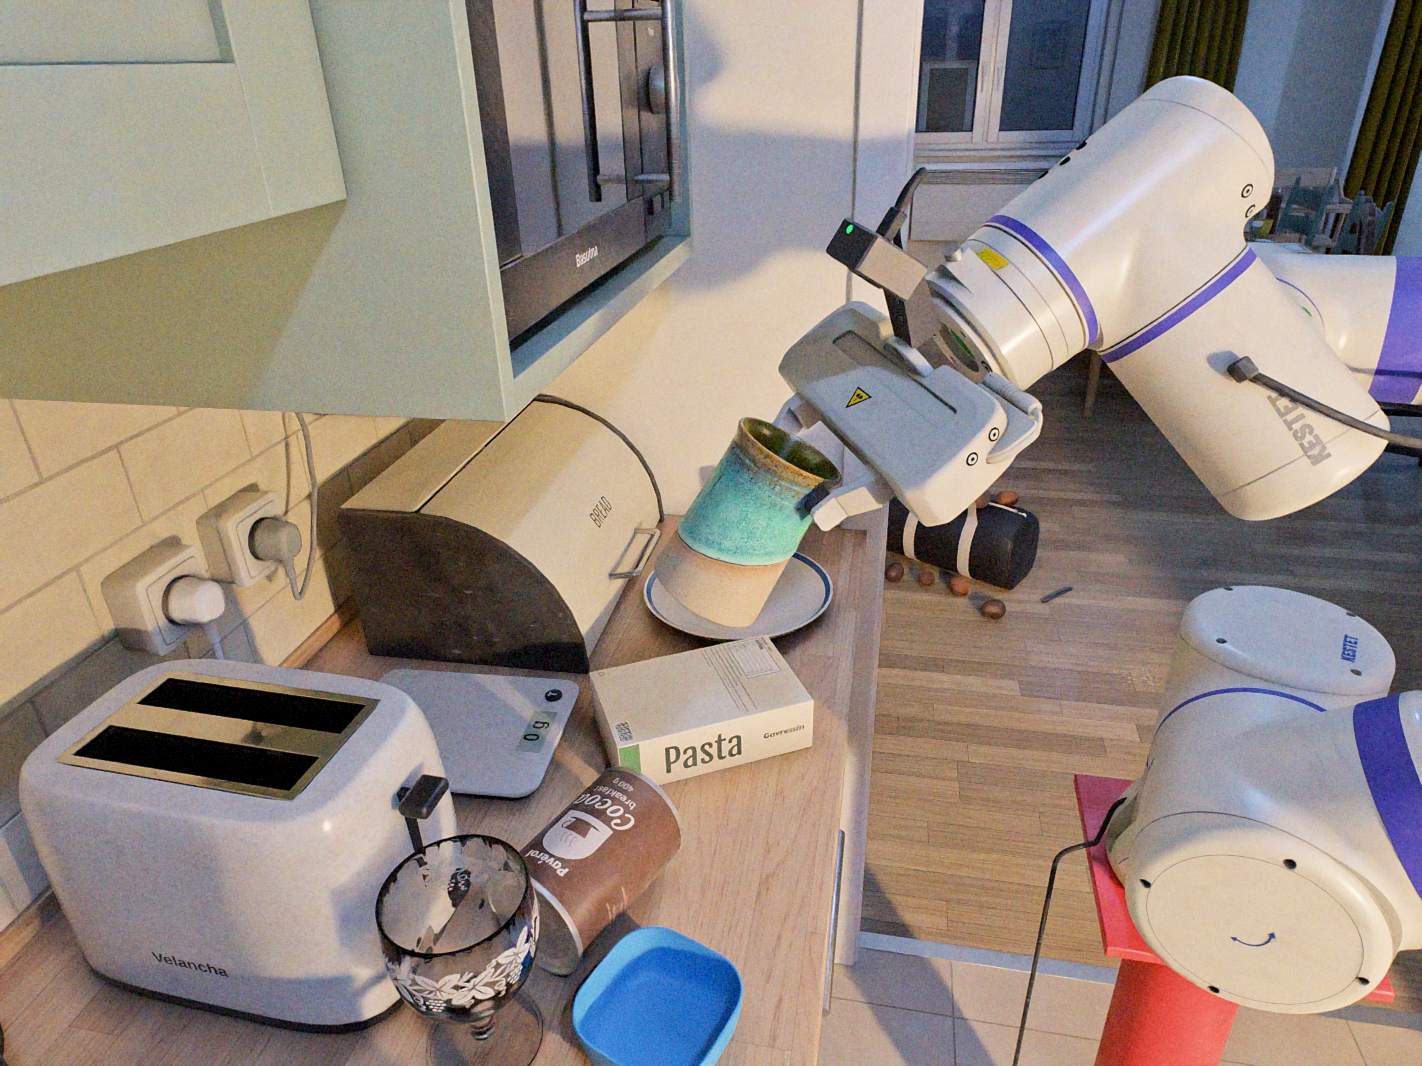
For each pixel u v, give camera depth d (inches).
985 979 65.36
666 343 48.50
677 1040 24.28
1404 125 189.98
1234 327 20.27
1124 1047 39.20
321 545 41.51
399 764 24.51
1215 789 25.00
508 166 22.74
